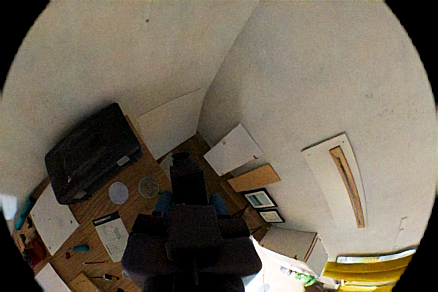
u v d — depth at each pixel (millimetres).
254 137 970
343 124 449
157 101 693
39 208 173
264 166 1029
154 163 540
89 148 297
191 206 85
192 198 134
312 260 710
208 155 1393
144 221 84
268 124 813
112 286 247
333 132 512
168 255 56
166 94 698
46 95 134
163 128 957
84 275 188
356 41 194
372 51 158
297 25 343
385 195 311
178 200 130
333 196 645
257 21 448
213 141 1432
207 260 60
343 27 199
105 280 246
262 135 903
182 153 184
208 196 1338
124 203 434
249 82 732
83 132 297
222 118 1112
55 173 208
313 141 632
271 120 779
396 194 231
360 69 255
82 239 281
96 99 346
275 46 488
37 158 185
